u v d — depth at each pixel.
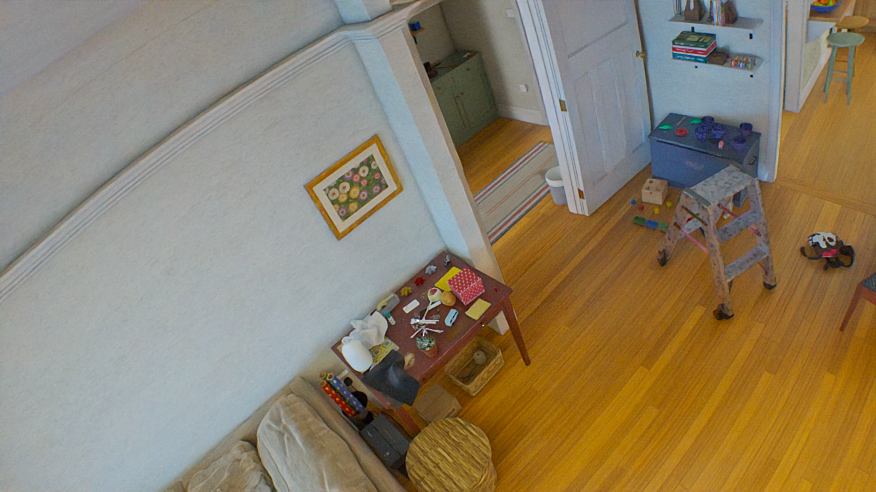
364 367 2.344
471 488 2.083
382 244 2.608
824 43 3.953
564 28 2.822
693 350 2.553
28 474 1.685
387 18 1.794
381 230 2.571
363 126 2.281
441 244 2.890
